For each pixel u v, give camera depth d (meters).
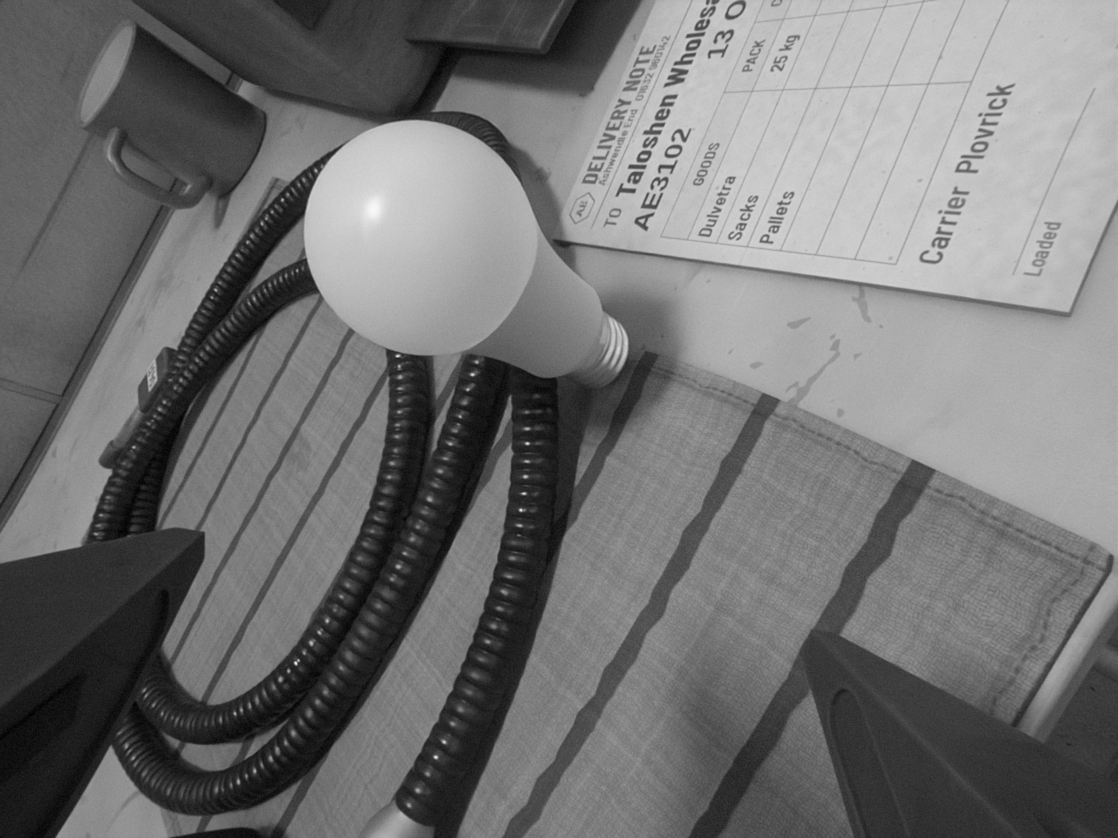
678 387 0.245
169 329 0.554
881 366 0.206
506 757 0.241
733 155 0.260
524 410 0.249
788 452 0.213
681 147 0.277
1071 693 0.170
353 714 0.293
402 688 0.281
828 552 0.197
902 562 0.185
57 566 0.085
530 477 0.246
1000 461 0.181
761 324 0.235
